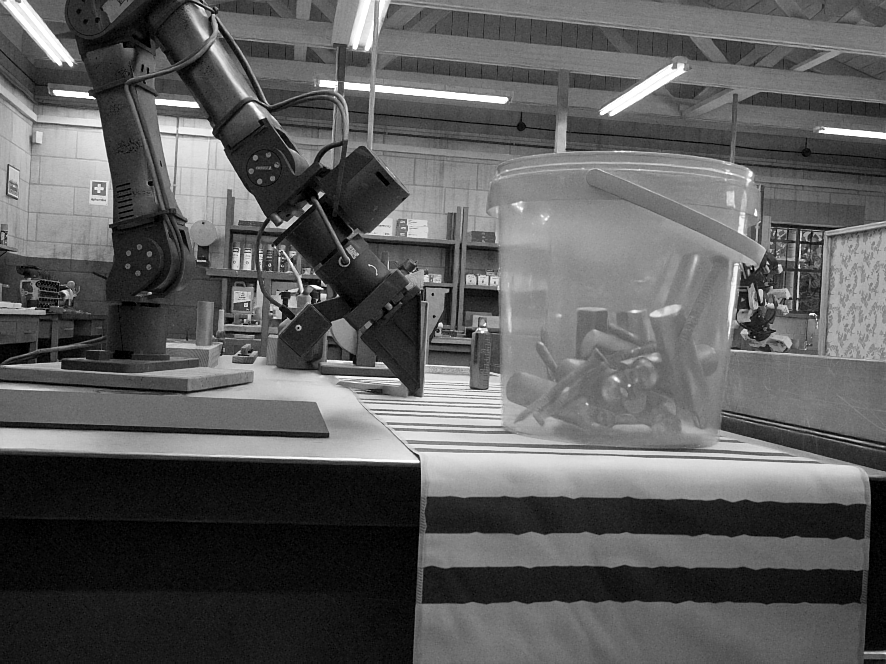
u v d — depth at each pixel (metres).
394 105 9.018
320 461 0.544
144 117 1.009
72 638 0.591
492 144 9.176
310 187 1.005
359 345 1.411
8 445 0.527
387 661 0.622
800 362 0.807
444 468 0.551
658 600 0.570
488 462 0.558
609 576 0.565
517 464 0.560
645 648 0.569
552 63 7.623
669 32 6.604
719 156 9.546
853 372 0.732
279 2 8.477
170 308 8.718
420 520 0.545
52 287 7.325
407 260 5.837
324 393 1.031
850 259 3.750
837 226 9.783
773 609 0.581
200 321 1.449
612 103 7.615
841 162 9.752
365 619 0.620
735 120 8.120
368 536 0.619
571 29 9.336
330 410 0.838
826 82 8.000
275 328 4.877
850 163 9.768
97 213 8.607
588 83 9.370
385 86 7.416
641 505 0.568
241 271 3.681
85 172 8.587
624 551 0.566
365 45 6.399
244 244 8.817
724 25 6.590
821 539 0.585
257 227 8.326
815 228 9.888
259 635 0.609
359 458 0.550
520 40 9.256
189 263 1.046
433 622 0.547
